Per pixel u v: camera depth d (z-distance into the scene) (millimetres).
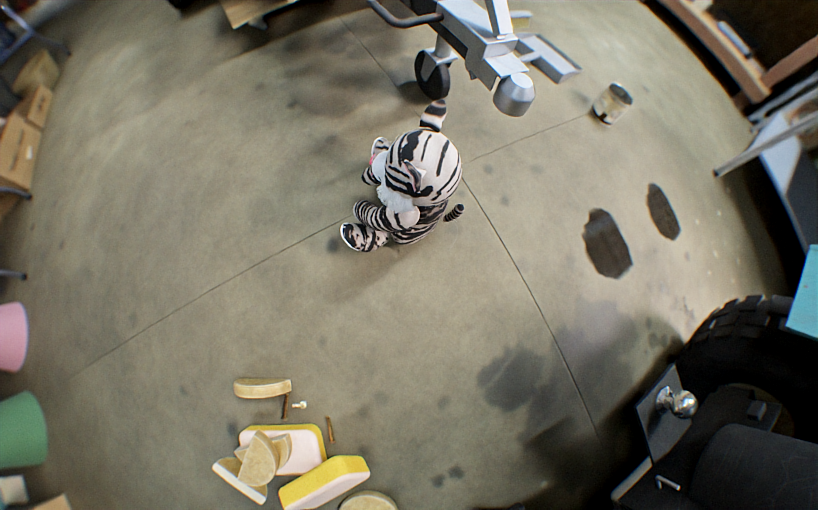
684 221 679
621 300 612
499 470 514
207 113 731
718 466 175
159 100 757
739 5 734
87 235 625
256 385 494
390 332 590
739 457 158
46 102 777
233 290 602
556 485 497
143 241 625
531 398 556
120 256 612
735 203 718
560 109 756
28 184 663
